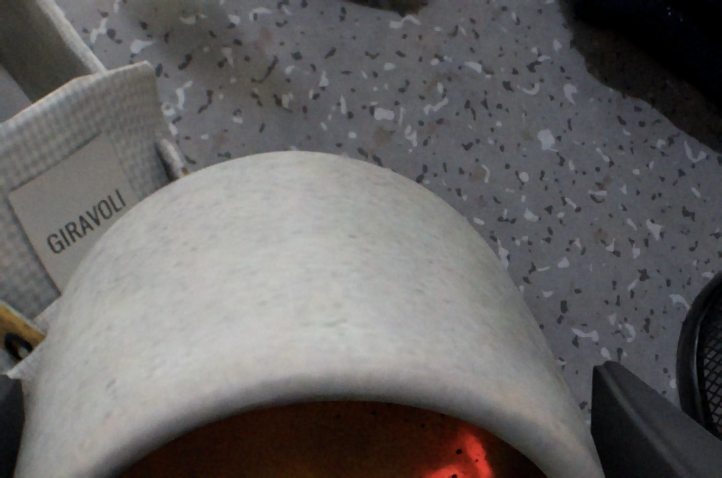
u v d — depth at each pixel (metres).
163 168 0.236
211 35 0.332
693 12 0.389
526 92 0.389
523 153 0.383
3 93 0.273
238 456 0.119
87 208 0.215
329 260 0.112
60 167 0.210
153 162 0.233
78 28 0.311
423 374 0.103
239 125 0.331
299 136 0.341
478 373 0.107
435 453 0.126
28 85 0.273
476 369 0.107
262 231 0.116
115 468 0.098
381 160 0.354
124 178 0.221
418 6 0.374
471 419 0.106
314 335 0.102
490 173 0.375
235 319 0.104
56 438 0.103
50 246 0.211
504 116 0.382
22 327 0.207
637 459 0.120
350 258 0.113
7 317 0.205
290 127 0.340
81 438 0.099
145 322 0.107
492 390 0.106
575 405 0.122
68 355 0.112
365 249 0.116
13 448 0.121
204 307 0.106
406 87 0.365
